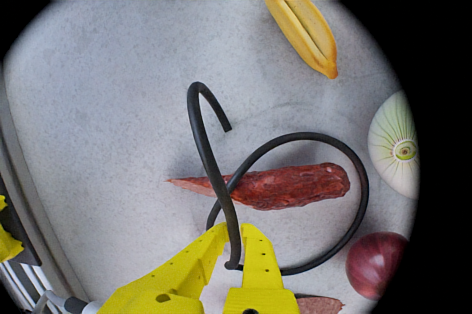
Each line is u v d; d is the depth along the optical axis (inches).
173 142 6.80
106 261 9.38
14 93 7.08
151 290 2.26
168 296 2.18
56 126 7.28
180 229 8.00
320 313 7.74
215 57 5.70
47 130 7.40
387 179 4.48
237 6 5.12
